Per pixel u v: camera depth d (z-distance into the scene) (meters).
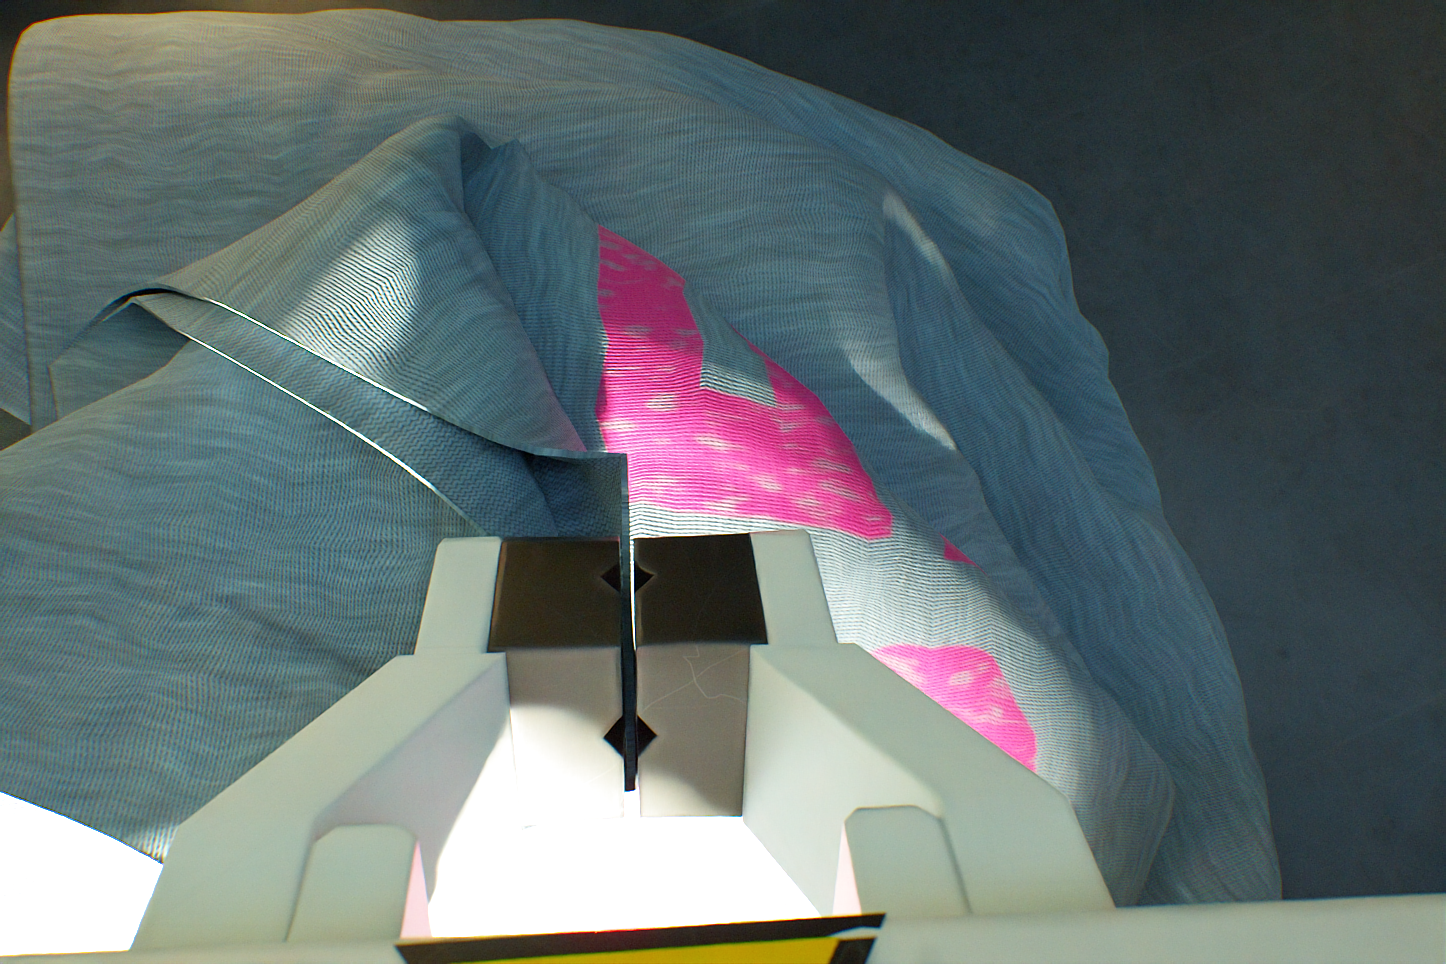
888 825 0.070
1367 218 0.189
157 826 0.103
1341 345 0.183
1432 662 0.172
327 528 0.122
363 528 0.122
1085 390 0.165
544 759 0.091
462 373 0.115
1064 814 0.071
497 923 0.127
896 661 0.124
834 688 0.082
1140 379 0.178
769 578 0.093
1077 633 0.155
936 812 0.072
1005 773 0.074
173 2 0.177
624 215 0.142
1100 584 0.153
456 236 0.122
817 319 0.131
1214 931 0.055
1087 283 0.181
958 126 0.186
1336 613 0.172
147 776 0.105
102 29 0.160
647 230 0.141
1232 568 0.172
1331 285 0.186
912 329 0.153
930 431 0.133
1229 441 0.177
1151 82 0.191
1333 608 0.172
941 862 0.068
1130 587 0.153
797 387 0.124
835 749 0.080
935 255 0.153
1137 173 0.187
